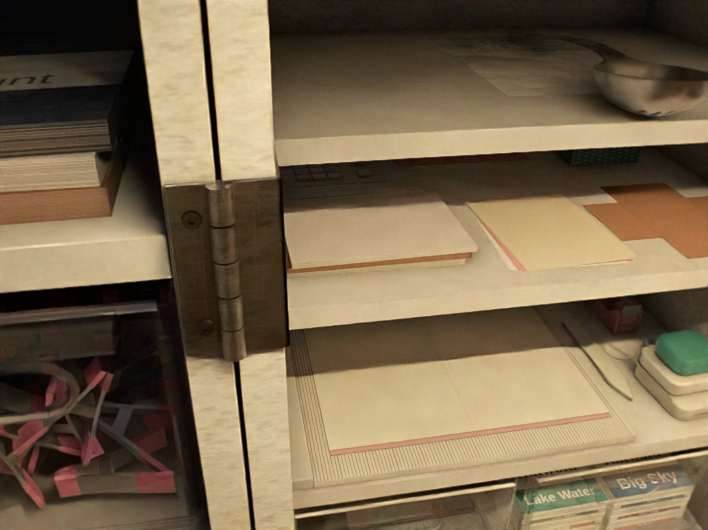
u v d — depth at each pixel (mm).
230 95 213
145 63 204
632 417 674
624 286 541
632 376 731
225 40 204
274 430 284
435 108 490
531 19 773
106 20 396
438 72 582
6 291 233
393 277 533
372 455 617
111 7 437
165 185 222
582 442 632
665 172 733
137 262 237
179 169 221
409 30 743
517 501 729
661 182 708
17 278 231
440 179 707
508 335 778
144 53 202
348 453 618
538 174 722
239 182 225
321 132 442
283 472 297
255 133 220
